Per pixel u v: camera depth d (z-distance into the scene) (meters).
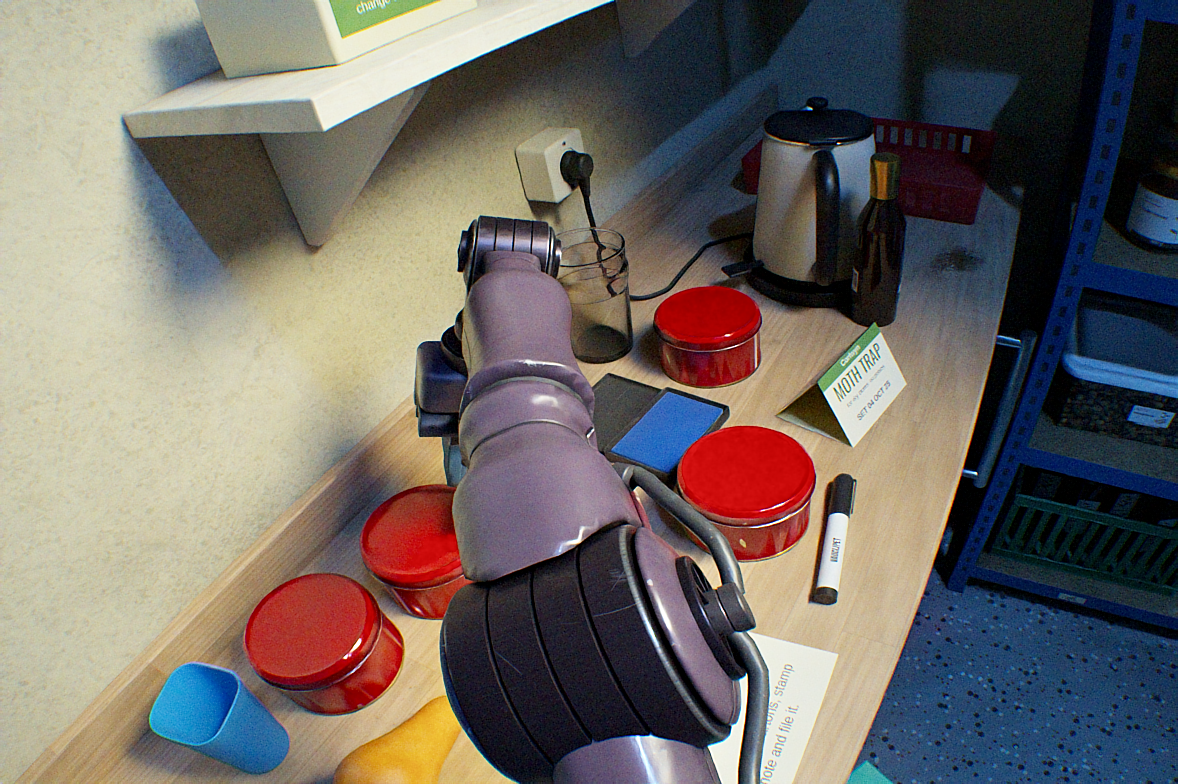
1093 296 1.145
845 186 0.744
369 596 0.530
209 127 0.368
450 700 0.178
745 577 0.569
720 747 0.460
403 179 0.643
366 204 0.615
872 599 0.532
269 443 0.595
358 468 0.671
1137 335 1.051
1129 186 0.994
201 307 0.506
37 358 0.407
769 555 0.577
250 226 0.522
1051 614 1.365
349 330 0.641
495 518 0.205
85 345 0.434
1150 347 1.023
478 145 0.714
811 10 1.198
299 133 0.477
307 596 0.535
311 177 0.506
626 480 0.232
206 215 0.487
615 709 0.164
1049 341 0.961
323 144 0.473
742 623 0.187
